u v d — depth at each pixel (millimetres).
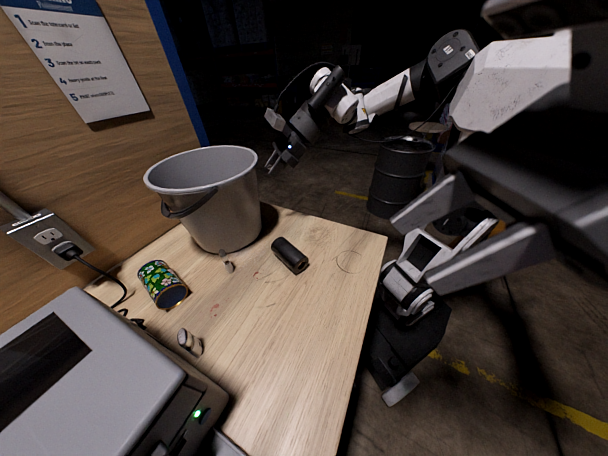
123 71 460
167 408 197
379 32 8032
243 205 495
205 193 414
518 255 102
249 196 503
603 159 81
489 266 108
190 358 374
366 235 611
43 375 208
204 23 5877
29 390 199
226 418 309
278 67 5733
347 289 471
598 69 81
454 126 509
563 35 341
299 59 6359
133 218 566
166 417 199
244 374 351
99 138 458
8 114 347
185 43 6499
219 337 401
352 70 9213
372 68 5398
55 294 464
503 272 112
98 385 200
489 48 402
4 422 181
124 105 478
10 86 341
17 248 396
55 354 223
